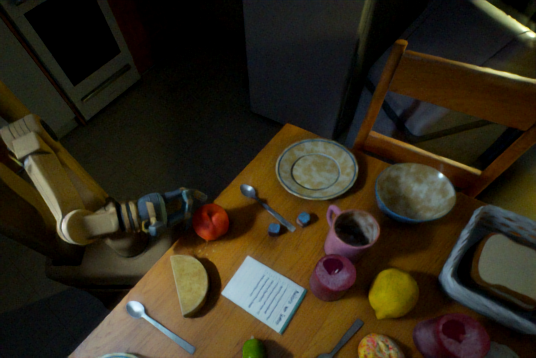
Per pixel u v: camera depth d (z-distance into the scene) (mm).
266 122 1810
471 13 701
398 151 745
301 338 492
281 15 1205
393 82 637
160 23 2111
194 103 2014
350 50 1131
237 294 543
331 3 1047
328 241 514
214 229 556
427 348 429
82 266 802
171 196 501
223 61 2206
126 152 1878
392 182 586
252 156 1691
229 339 510
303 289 528
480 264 451
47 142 488
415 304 445
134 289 586
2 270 1573
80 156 1930
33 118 473
